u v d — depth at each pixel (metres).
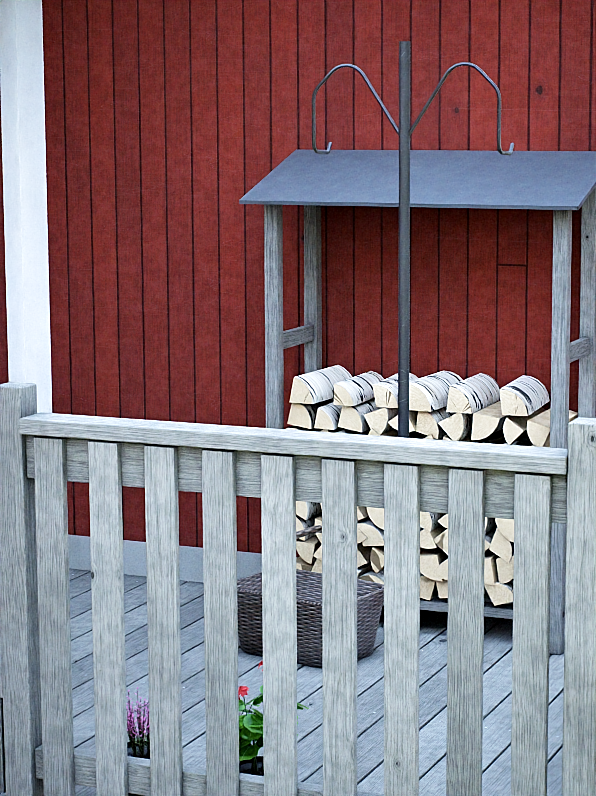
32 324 6.543
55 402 6.555
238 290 6.213
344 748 3.877
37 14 6.361
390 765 3.841
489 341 5.893
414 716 3.804
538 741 3.705
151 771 4.072
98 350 6.457
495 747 4.767
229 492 3.899
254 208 6.148
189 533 6.417
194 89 6.173
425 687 5.259
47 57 6.374
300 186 5.720
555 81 5.691
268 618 3.905
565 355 5.420
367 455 3.757
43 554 4.103
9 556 4.143
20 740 4.202
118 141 6.311
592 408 5.724
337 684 3.863
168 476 3.951
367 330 6.051
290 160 5.953
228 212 6.187
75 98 6.353
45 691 4.152
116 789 4.114
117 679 4.073
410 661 3.790
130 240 6.347
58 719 4.149
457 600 3.731
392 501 3.756
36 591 4.180
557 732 4.877
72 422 4.020
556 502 3.640
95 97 6.322
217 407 6.306
